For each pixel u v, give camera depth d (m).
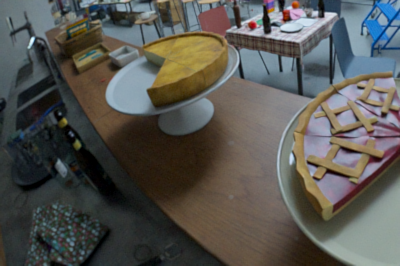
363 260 0.135
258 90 0.565
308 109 0.270
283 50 1.800
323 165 0.200
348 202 0.184
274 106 0.505
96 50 0.974
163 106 0.350
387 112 0.252
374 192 0.192
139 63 0.510
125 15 6.299
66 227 0.348
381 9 3.031
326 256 0.223
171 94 0.345
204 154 0.398
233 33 2.044
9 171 0.476
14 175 0.454
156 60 0.477
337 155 0.213
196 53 0.437
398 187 0.190
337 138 0.227
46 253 0.271
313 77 2.688
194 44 0.483
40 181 0.478
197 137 0.438
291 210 0.181
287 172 0.227
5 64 2.040
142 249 0.363
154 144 0.423
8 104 0.931
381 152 0.202
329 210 0.167
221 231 0.265
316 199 0.170
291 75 2.777
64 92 1.017
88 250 0.315
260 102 0.523
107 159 0.604
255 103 0.521
